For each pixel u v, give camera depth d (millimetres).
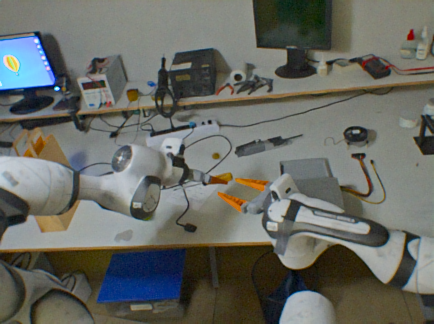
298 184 1262
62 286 883
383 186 1319
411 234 747
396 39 1827
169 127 1882
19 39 1738
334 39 1854
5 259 2409
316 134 1642
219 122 1850
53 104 1951
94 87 1762
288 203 831
